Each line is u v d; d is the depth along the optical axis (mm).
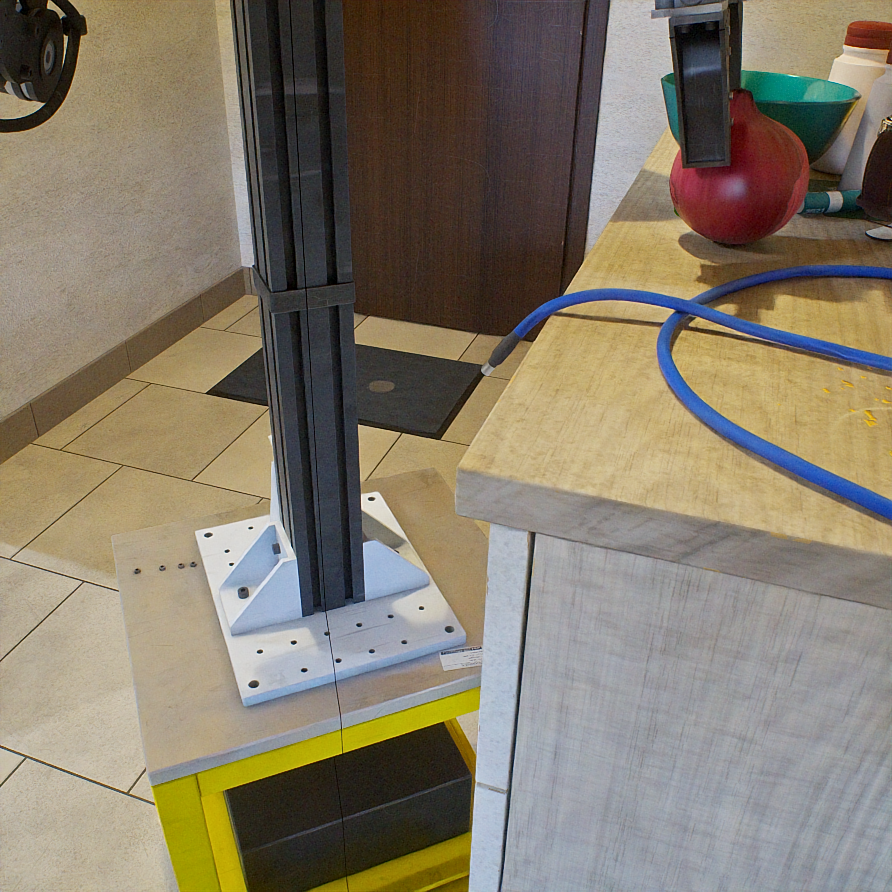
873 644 290
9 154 1728
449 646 763
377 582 794
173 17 2125
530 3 1991
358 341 2416
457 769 916
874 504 282
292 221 604
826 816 336
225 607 780
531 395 352
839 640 294
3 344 1811
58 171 1865
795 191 476
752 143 465
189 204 2344
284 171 586
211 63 2312
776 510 286
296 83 552
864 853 339
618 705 344
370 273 2487
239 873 915
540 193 2206
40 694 1311
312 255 615
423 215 2344
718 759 340
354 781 901
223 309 2592
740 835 358
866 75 636
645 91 2034
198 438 1961
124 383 2182
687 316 425
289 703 707
